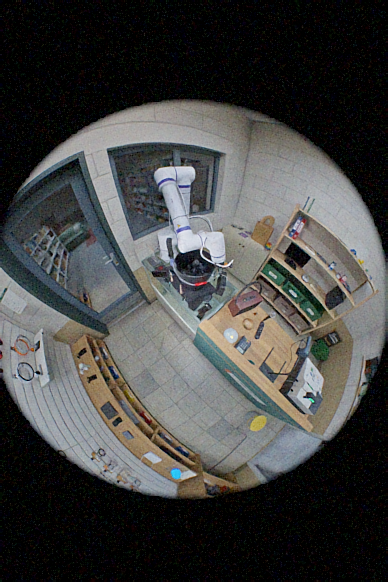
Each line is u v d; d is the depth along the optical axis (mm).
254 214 1435
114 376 1293
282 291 1545
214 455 694
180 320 1451
